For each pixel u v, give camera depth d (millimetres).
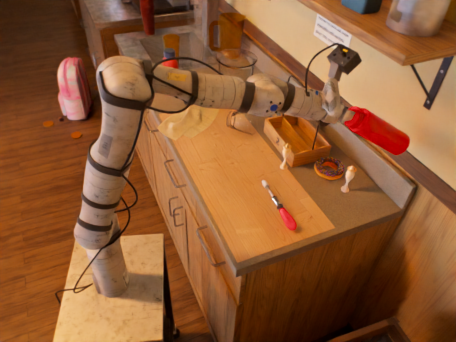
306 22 1527
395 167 1253
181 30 2270
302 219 1201
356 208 1246
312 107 905
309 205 1247
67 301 1127
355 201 1270
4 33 4300
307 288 1337
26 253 2145
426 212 1196
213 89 769
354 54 872
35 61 3837
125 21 2368
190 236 1649
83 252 1257
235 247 1110
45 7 4939
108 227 917
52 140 2907
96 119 3135
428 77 1071
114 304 1126
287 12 1633
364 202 1268
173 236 2072
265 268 1119
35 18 4656
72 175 2630
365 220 1209
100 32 2350
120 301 1134
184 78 760
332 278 1372
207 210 1214
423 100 1105
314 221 1197
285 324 1467
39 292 1971
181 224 1684
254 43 1932
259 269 1108
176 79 758
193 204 1438
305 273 1253
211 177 1328
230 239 1131
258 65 1934
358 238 1251
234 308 1233
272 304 1300
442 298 1222
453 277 1161
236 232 1152
